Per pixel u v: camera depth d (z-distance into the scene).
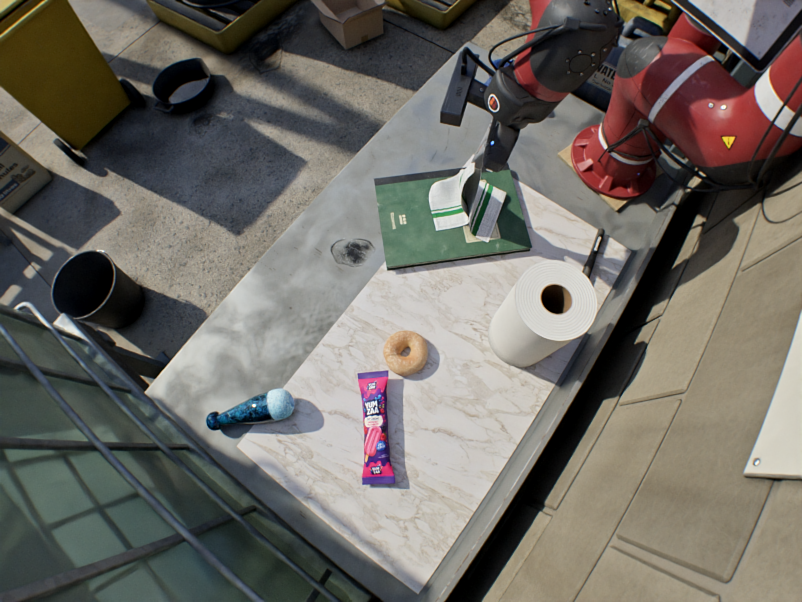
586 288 0.619
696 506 0.344
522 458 0.709
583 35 0.422
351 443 0.761
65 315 1.171
